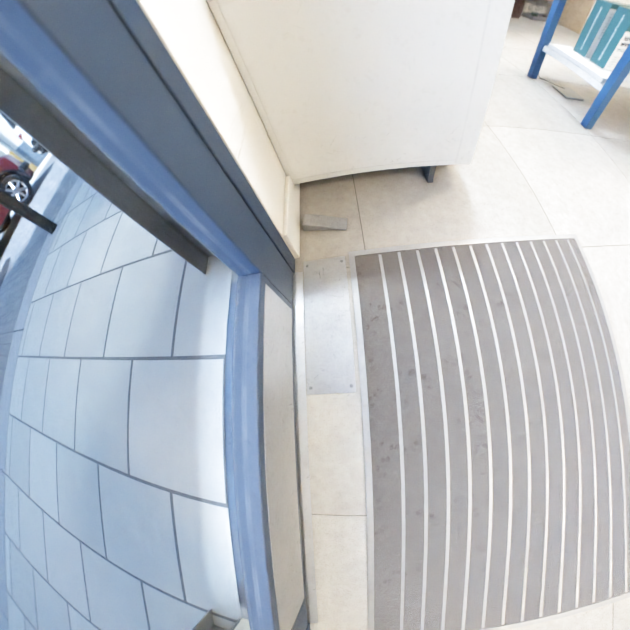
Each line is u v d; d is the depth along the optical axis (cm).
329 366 55.4
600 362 39.2
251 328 40.3
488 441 42.0
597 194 52.2
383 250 61.8
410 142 53.3
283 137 51.9
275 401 42.5
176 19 16.7
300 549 39.9
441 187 65.1
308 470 48.6
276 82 38.3
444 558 34.8
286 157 57.9
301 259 66.5
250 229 40.4
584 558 24.7
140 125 16.1
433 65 33.6
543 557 28.2
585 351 41.4
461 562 33.4
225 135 31.5
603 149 56.6
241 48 30.5
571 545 27.1
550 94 72.5
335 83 39.2
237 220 35.8
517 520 33.7
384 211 66.1
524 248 53.4
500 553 31.8
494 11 21.0
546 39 57.7
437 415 46.7
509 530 33.3
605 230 48.2
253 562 27.0
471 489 39.3
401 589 33.8
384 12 25.0
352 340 56.3
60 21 6.4
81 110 11.4
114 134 15.1
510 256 53.7
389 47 31.2
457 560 33.9
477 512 37.1
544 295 48.5
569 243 50.2
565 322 45.0
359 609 33.6
